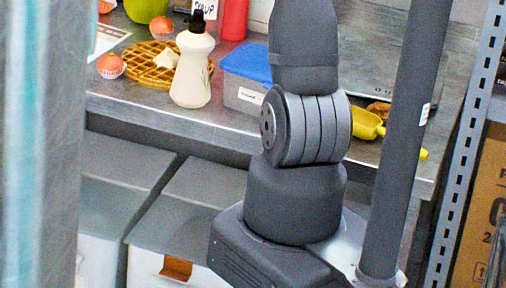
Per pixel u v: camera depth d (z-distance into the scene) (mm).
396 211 1668
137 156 2645
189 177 2596
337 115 1734
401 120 1600
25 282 405
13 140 375
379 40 2431
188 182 2578
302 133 1717
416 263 2690
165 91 2181
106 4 2404
